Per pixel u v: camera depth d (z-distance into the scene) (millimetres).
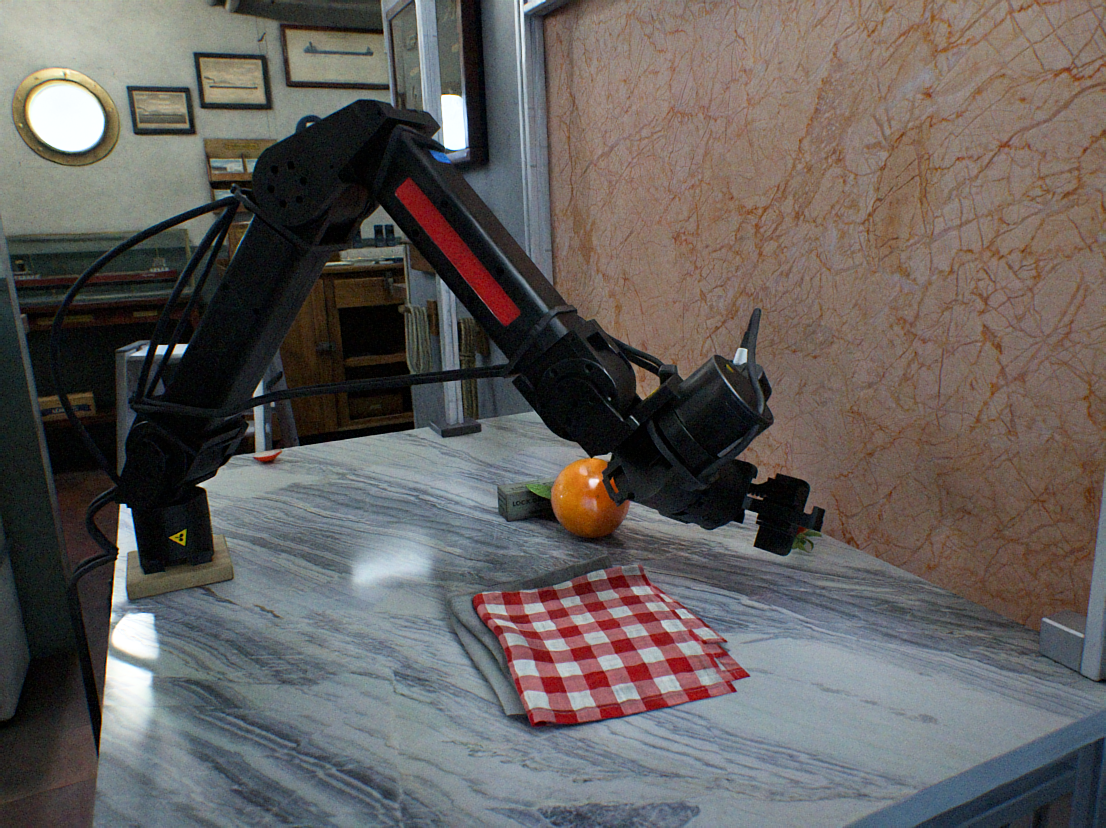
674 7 881
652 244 982
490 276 577
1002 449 603
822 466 774
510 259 576
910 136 637
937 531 665
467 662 583
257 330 640
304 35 4215
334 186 574
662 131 932
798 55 730
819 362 758
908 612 631
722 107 832
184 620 660
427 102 1088
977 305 605
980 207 592
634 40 957
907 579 685
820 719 505
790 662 568
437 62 1083
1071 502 561
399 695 546
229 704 543
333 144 566
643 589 659
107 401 4176
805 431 788
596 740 493
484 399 2067
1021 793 507
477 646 586
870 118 669
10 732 1942
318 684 563
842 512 759
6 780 1774
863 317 704
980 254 597
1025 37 546
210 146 4134
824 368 754
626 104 991
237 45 4107
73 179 3927
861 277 700
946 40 598
